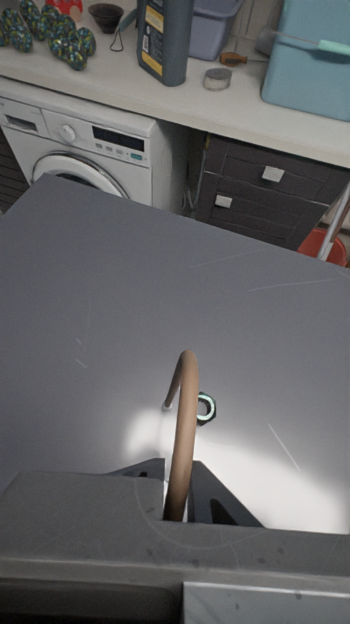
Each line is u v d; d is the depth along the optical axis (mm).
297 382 425
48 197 577
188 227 565
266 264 532
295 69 723
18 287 470
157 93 797
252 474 361
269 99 801
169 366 422
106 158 945
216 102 796
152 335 445
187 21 697
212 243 548
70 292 472
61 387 397
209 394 407
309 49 681
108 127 839
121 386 403
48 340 429
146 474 80
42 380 400
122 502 50
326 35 651
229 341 449
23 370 405
